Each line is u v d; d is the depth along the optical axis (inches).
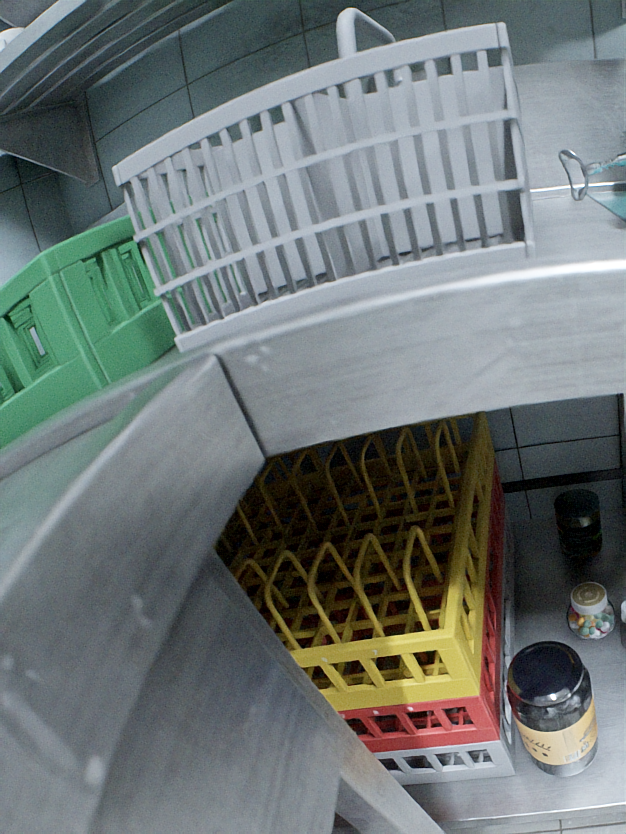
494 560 31.00
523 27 16.31
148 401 5.42
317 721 10.36
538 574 37.63
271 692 8.77
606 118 20.63
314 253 10.82
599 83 18.96
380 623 24.07
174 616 6.37
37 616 3.60
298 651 18.82
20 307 7.03
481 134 9.21
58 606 3.89
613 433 38.08
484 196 10.49
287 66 15.24
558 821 36.02
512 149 9.62
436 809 26.83
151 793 5.45
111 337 7.71
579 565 37.90
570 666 22.59
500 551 32.25
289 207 7.13
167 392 5.65
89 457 4.52
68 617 4.03
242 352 6.82
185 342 8.61
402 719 22.65
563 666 22.62
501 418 36.14
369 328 6.99
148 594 5.35
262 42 13.31
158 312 9.13
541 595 36.26
